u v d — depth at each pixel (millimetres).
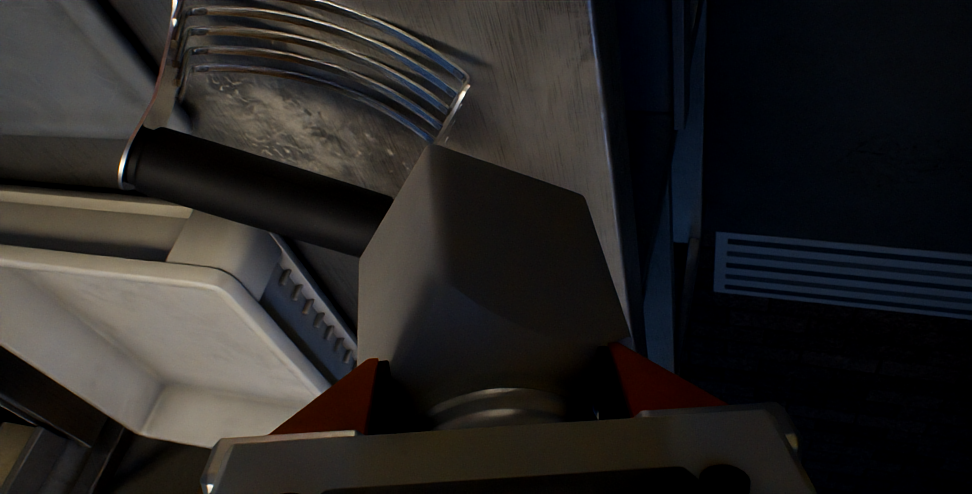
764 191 1867
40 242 595
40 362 794
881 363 2429
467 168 214
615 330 188
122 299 767
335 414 159
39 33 452
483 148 467
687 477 87
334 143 495
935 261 1944
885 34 1437
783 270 2120
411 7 388
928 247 1904
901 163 1694
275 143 509
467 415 162
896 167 1708
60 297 799
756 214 1944
